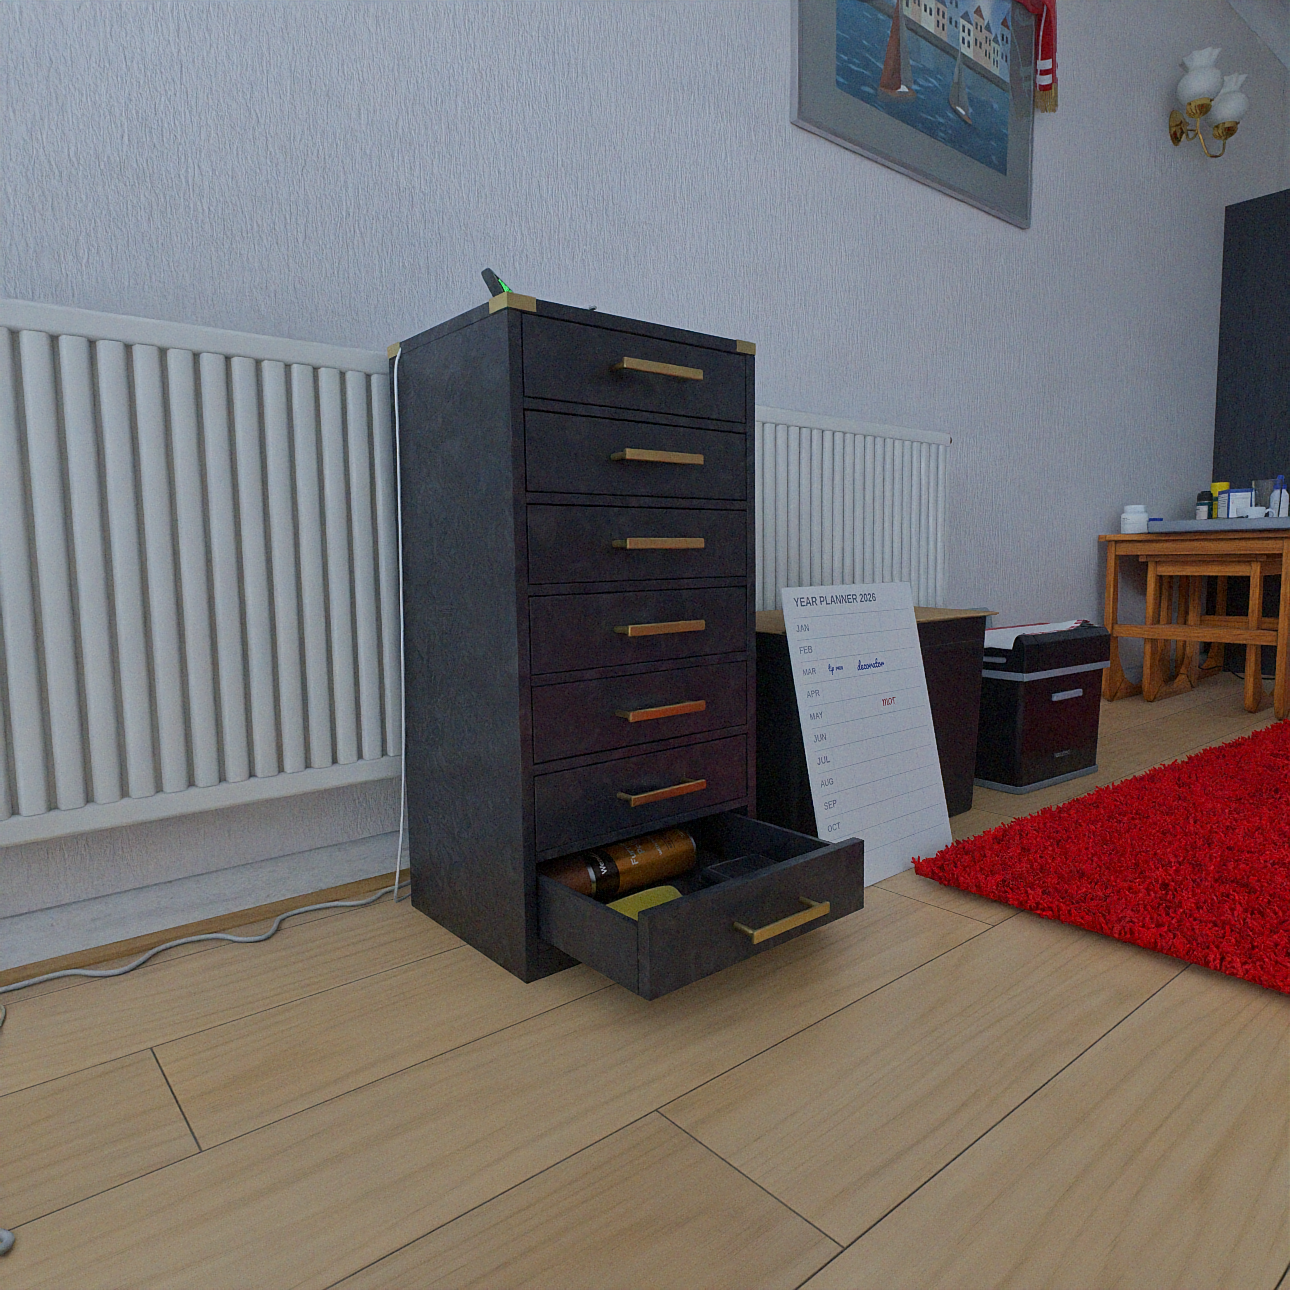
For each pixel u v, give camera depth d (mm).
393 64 1181
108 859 1027
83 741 931
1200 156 2954
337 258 1150
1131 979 931
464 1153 674
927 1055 796
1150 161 2707
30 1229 604
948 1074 767
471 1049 817
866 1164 655
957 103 2000
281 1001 911
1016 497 2318
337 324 1156
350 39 1142
